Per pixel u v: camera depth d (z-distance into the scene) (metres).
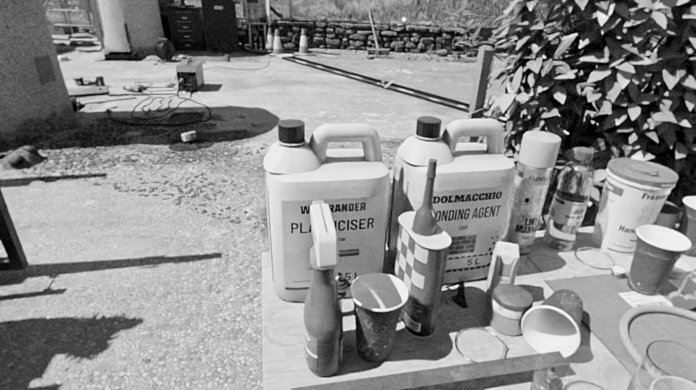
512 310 0.641
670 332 0.682
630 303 0.742
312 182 0.616
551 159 0.768
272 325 0.663
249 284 2.073
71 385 1.529
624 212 0.842
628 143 1.763
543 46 1.687
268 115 4.621
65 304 1.896
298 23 8.936
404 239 0.633
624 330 0.664
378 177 0.639
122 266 2.156
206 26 8.089
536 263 0.844
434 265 0.592
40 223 2.484
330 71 6.852
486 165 0.686
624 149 1.756
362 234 0.671
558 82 1.727
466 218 0.710
